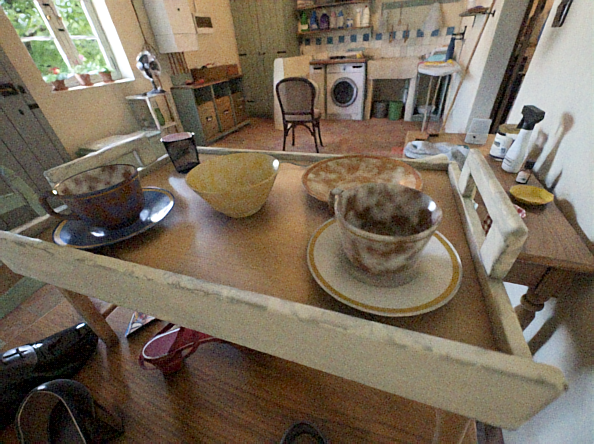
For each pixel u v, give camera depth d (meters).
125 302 0.255
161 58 3.140
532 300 0.656
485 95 1.969
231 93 4.303
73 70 2.399
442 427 0.230
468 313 0.200
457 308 0.204
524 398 0.141
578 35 0.777
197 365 0.420
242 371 0.408
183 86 3.262
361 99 4.122
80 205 0.276
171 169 0.485
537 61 1.020
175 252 0.284
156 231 0.320
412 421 0.341
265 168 0.360
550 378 0.130
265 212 0.340
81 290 0.278
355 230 0.189
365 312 0.207
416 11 3.718
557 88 0.842
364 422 0.344
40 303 1.512
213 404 0.373
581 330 0.573
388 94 4.447
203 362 0.424
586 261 0.533
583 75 0.721
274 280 0.241
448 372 0.150
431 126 3.808
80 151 2.446
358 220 0.257
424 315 0.201
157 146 2.884
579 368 0.560
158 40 3.012
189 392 0.388
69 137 2.414
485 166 0.262
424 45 3.892
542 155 0.862
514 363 0.137
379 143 3.356
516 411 0.150
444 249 0.240
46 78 2.277
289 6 3.979
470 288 0.219
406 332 0.155
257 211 0.343
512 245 0.186
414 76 3.719
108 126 2.711
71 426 0.296
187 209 0.359
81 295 0.379
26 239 0.263
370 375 0.181
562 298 0.650
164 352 0.379
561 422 0.584
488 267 0.210
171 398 0.383
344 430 0.338
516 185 0.802
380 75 3.867
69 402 0.275
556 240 0.589
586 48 0.728
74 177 0.313
